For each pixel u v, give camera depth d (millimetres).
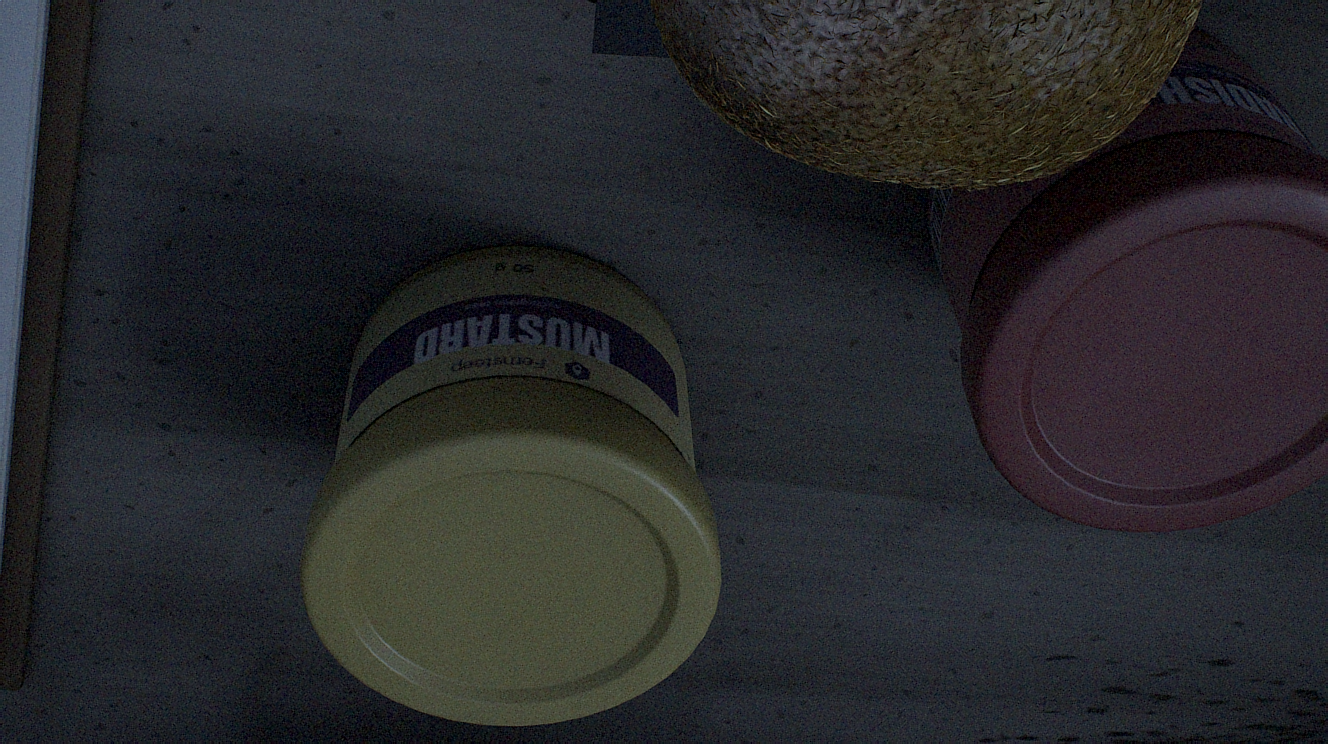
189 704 345
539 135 262
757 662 349
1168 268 220
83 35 242
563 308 261
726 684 352
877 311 290
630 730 360
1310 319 228
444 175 266
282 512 311
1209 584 342
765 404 302
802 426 306
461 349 251
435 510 240
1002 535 329
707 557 247
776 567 330
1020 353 225
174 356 286
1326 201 212
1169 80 237
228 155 261
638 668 262
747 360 295
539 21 250
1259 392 236
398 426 236
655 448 241
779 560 329
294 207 268
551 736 360
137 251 271
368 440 238
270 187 265
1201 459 243
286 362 288
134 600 324
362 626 253
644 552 248
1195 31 255
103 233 269
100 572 318
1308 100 268
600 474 235
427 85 255
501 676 264
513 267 268
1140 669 359
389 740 357
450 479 234
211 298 278
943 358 298
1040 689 361
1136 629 350
